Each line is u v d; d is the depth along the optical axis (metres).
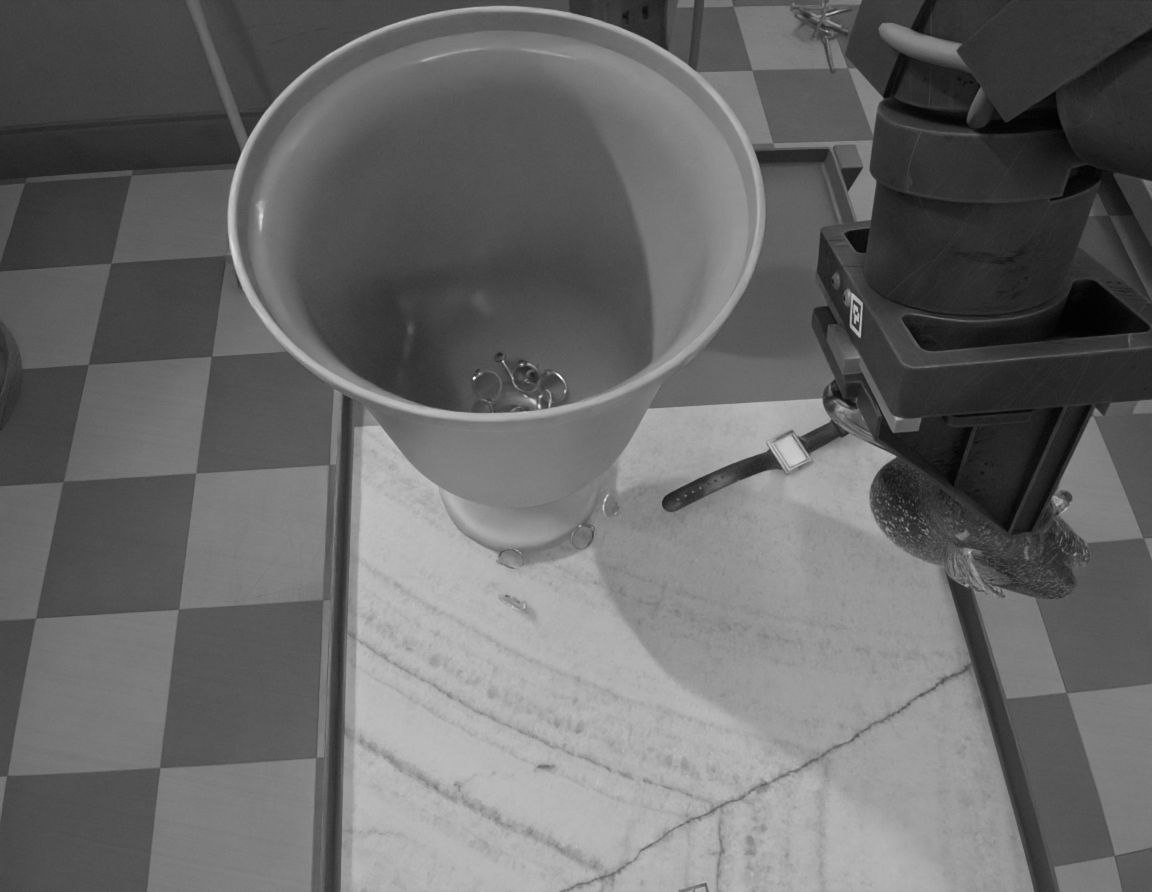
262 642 1.266
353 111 0.227
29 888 1.101
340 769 0.401
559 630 0.433
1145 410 1.484
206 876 1.116
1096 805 1.175
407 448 0.255
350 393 0.170
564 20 0.225
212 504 1.368
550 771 0.401
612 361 0.356
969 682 0.424
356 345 0.277
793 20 1.970
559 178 0.282
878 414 0.193
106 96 1.512
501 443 0.209
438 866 0.381
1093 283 0.181
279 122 0.209
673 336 0.253
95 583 1.303
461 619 0.435
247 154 0.198
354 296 0.274
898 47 0.151
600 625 0.435
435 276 0.328
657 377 0.171
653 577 0.447
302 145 0.217
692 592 0.444
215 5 1.333
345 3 1.355
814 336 0.522
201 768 1.180
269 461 1.407
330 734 0.394
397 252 0.294
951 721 0.415
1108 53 0.107
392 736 0.408
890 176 0.171
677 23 1.955
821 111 1.824
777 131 1.792
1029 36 0.117
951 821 0.393
